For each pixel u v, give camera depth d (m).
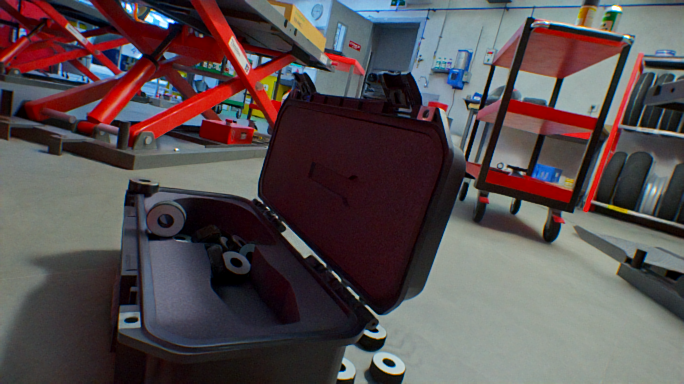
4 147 1.115
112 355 0.412
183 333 0.301
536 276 1.112
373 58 10.628
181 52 1.778
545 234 1.718
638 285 1.249
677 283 1.092
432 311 0.712
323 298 0.415
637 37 4.086
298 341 0.319
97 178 1.033
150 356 0.297
